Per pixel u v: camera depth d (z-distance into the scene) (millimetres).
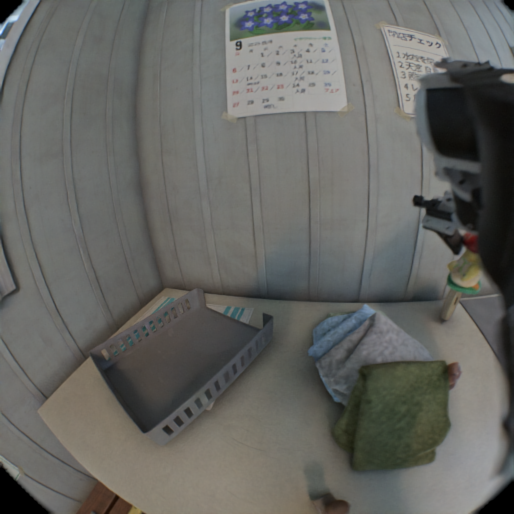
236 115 479
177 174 578
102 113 408
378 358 282
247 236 594
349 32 327
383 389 222
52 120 261
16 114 153
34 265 272
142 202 635
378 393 220
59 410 194
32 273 267
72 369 327
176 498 119
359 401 236
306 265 583
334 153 466
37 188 270
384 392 220
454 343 329
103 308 470
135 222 609
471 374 233
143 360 385
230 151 522
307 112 441
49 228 315
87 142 387
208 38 405
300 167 497
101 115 406
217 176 554
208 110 492
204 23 383
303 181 508
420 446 146
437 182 415
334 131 447
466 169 101
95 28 233
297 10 322
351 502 107
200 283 694
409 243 490
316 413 274
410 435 169
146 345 432
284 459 199
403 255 505
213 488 148
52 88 221
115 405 262
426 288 515
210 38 405
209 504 120
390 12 253
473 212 113
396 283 536
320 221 532
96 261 461
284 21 347
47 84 201
